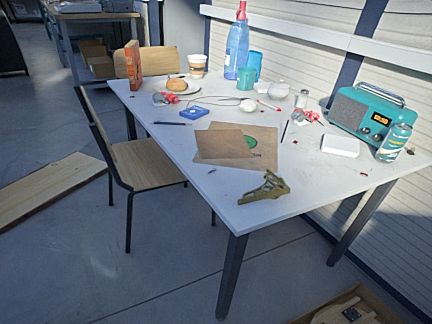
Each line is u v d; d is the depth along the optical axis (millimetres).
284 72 1339
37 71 3550
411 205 999
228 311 1038
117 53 1608
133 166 1191
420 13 848
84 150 2043
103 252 1315
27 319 1041
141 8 2694
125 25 3308
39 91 2971
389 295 1196
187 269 1261
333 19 1035
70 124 2371
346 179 737
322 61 1138
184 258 1308
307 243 1421
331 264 1310
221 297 942
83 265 1251
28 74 3388
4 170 1797
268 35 1354
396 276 1139
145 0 2457
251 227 581
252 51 1305
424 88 847
